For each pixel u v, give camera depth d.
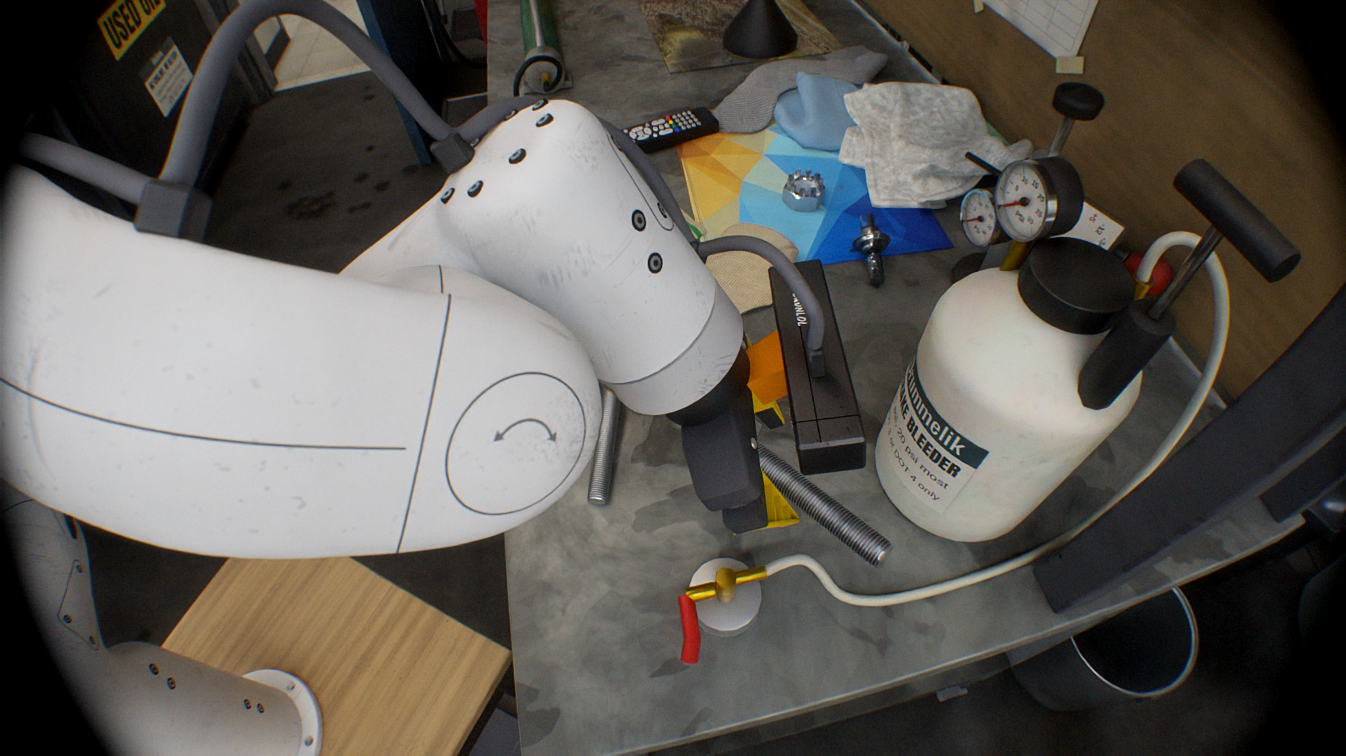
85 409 0.108
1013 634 0.447
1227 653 1.183
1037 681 1.117
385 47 2.001
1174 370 0.591
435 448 0.149
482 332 0.155
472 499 0.161
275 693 0.483
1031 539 0.493
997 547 0.491
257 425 0.122
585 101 0.942
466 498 0.159
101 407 0.109
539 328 0.169
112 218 0.119
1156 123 0.568
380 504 0.145
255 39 2.772
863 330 0.638
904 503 0.490
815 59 1.002
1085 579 0.410
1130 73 0.583
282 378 0.124
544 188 0.200
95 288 0.109
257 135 2.656
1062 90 0.480
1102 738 1.114
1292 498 0.461
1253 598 1.250
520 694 0.437
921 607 0.465
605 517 0.521
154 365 0.112
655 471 0.546
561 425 0.172
